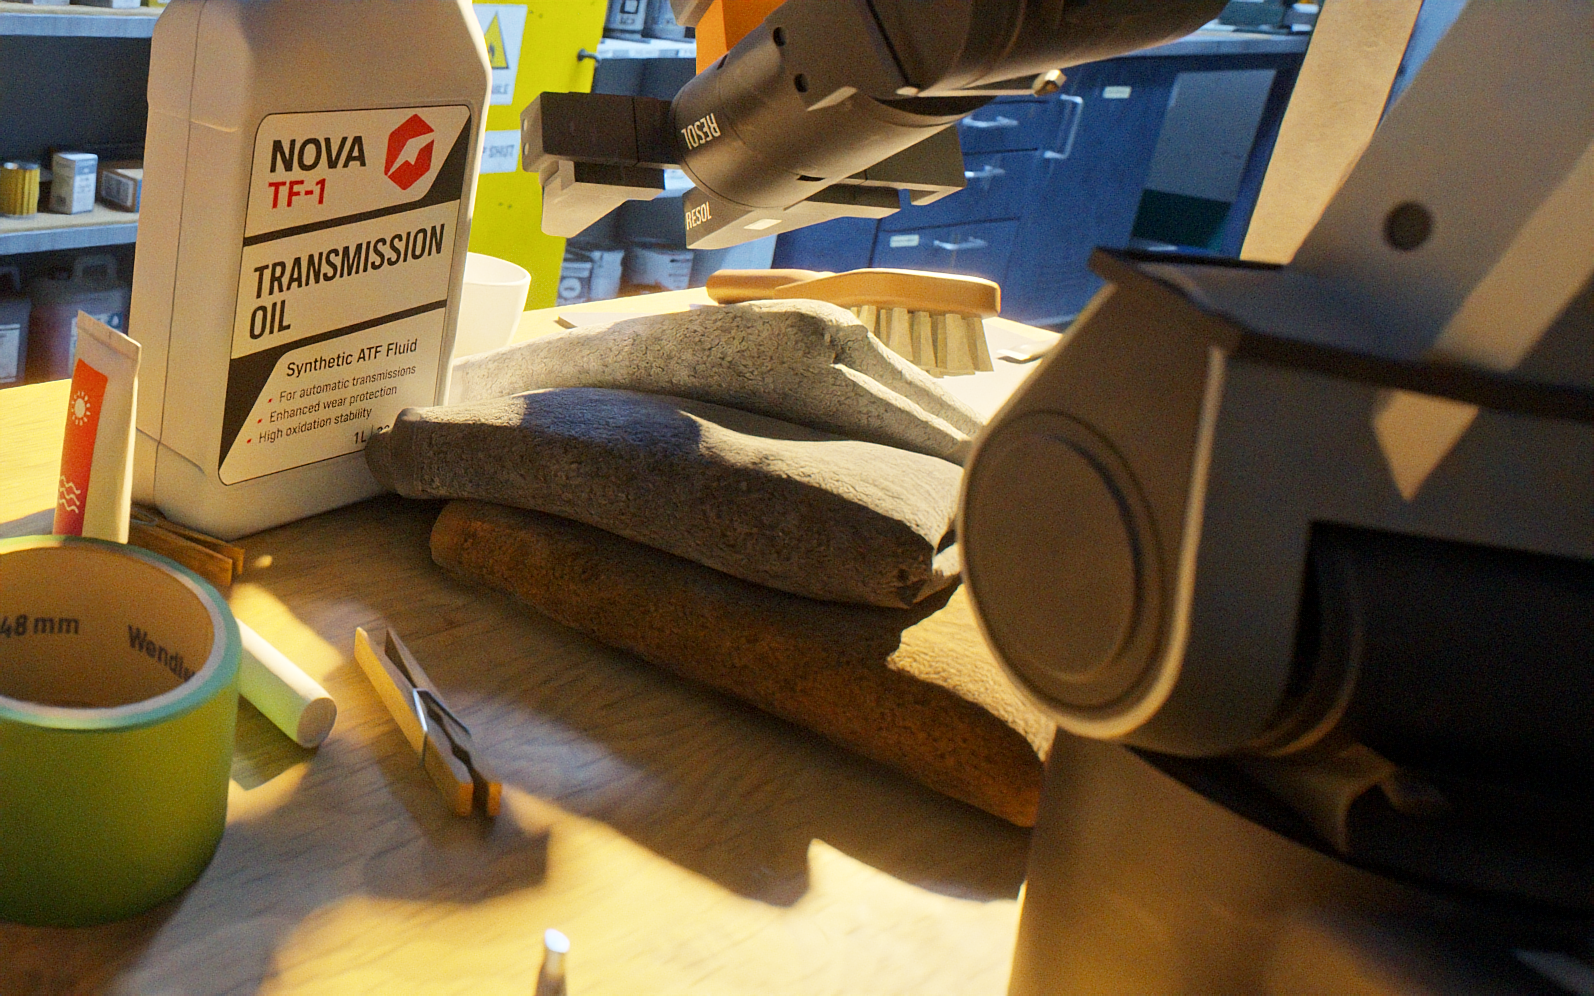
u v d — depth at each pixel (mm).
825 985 334
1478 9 233
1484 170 228
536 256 2887
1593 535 240
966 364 650
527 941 332
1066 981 290
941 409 541
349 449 529
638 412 490
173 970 311
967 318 663
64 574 391
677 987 326
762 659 425
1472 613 246
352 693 418
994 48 366
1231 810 261
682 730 421
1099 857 282
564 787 387
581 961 329
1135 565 255
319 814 364
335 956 320
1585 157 216
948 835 393
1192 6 373
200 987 308
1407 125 240
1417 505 241
